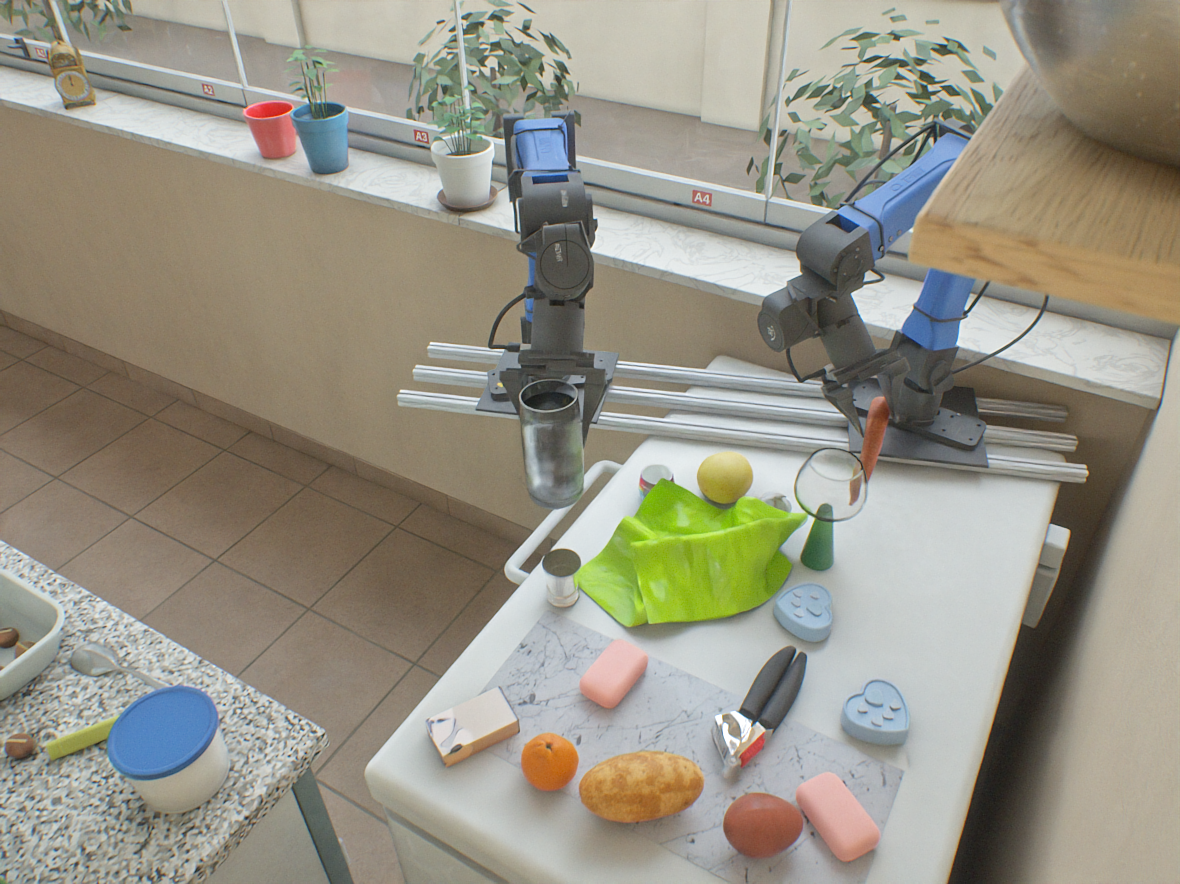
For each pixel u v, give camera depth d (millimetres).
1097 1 304
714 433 1400
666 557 1162
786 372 1688
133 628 1129
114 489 2634
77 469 2706
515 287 1923
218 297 2526
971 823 1810
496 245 1885
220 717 1027
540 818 938
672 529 1252
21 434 2843
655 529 1260
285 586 2330
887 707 1008
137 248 2601
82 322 3027
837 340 1149
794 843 912
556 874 893
